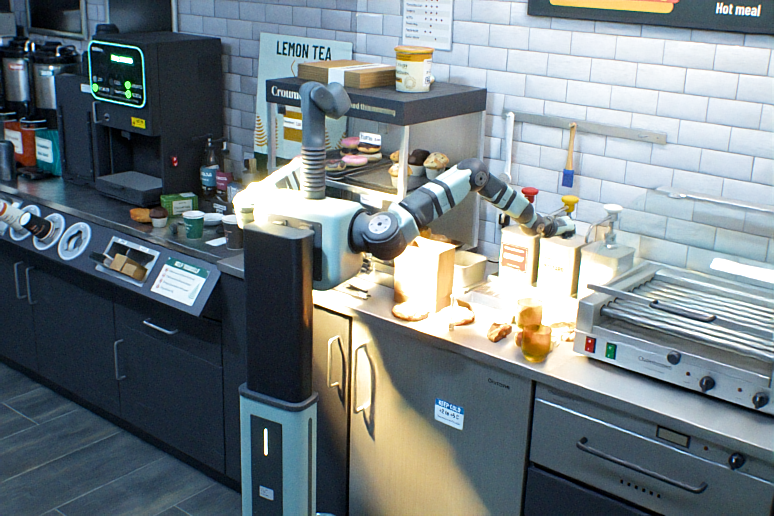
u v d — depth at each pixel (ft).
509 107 10.375
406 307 9.145
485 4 10.271
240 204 8.517
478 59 10.487
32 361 13.985
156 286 11.094
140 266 11.527
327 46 11.843
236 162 13.487
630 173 9.637
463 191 8.149
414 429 9.267
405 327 8.965
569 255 9.482
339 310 9.488
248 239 7.845
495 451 8.669
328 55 11.854
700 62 8.922
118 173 13.295
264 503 8.499
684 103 9.110
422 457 9.285
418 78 9.766
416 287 9.341
